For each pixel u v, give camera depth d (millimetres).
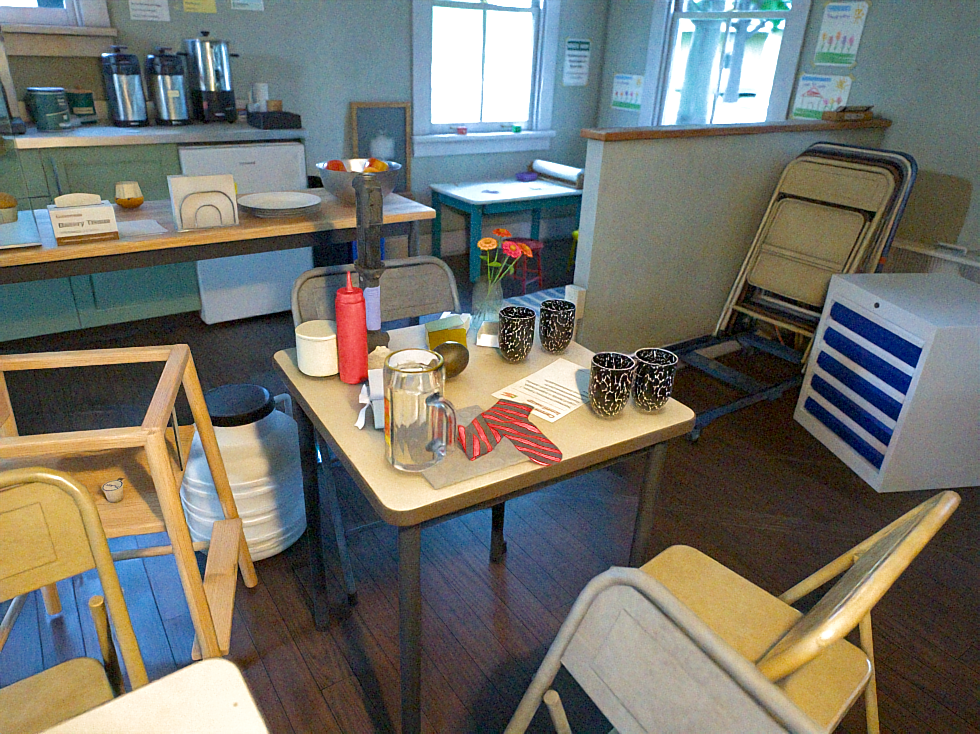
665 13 4201
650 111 4454
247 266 3236
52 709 953
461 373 1296
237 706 635
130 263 1611
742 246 3022
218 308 3235
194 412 1439
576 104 4745
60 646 1570
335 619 1675
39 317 2867
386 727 1417
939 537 2059
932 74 3103
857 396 2355
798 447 2504
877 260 2689
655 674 720
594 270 2549
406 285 1830
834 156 2741
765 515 2124
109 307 3014
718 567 1271
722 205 2832
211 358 2994
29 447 1031
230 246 1728
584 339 2665
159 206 1881
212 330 3277
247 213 1776
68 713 948
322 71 3694
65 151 2697
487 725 1430
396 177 1999
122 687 1109
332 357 1237
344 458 1028
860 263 2629
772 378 3035
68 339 3033
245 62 3463
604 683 767
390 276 1812
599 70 4745
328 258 3567
